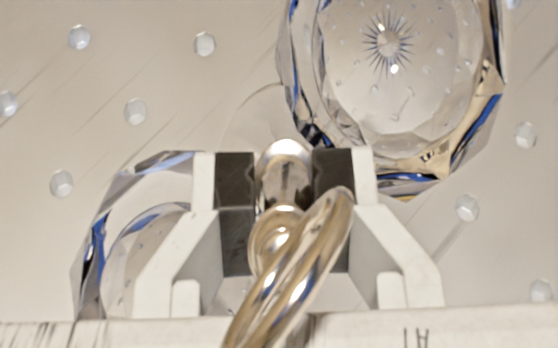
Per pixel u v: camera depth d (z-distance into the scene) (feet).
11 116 1.507
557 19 1.612
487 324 0.528
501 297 1.403
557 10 1.620
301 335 0.527
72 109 1.515
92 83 1.535
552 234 1.447
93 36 1.572
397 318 0.535
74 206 1.446
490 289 1.408
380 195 1.467
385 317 0.536
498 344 0.518
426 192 1.471
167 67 1.551
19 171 1.467
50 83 1.533
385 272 0.588
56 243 1.420
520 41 1.591
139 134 1.499
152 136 1.498
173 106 1.522
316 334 0.527
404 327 0.528
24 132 1.495
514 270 1.421
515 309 0.537
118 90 1.531
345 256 0.663
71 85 1.533
